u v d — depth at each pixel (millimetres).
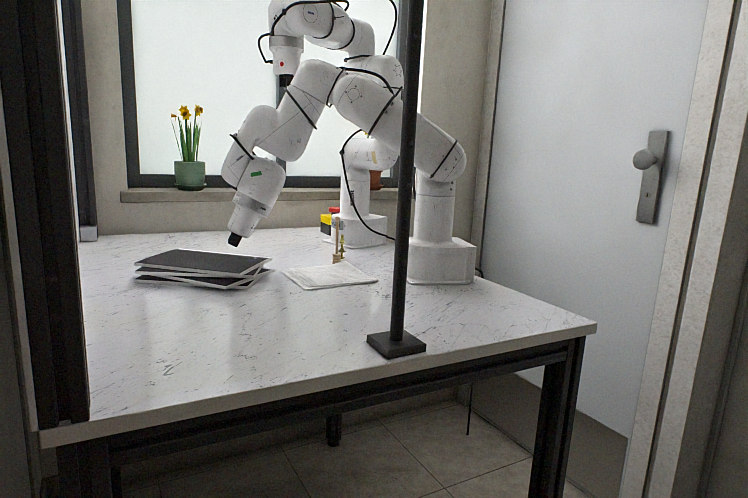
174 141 1492
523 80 1675
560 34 1531
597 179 1448
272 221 1566
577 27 1476
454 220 1919
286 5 1021
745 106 1100
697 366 1228
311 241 1348
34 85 393
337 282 943
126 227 1368
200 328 694
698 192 1197
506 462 1697
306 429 1780
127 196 1335
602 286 1455
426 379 672
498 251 1834
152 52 1415
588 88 1455
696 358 1226
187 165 1405
